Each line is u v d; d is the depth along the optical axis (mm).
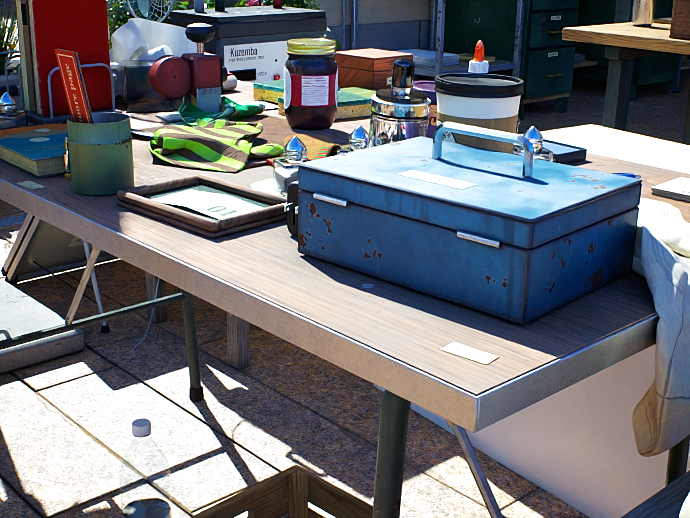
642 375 1641
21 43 1496
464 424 656
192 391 2211
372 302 802
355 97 1599
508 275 750
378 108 1053
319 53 1408
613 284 852
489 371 681
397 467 848
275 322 797
